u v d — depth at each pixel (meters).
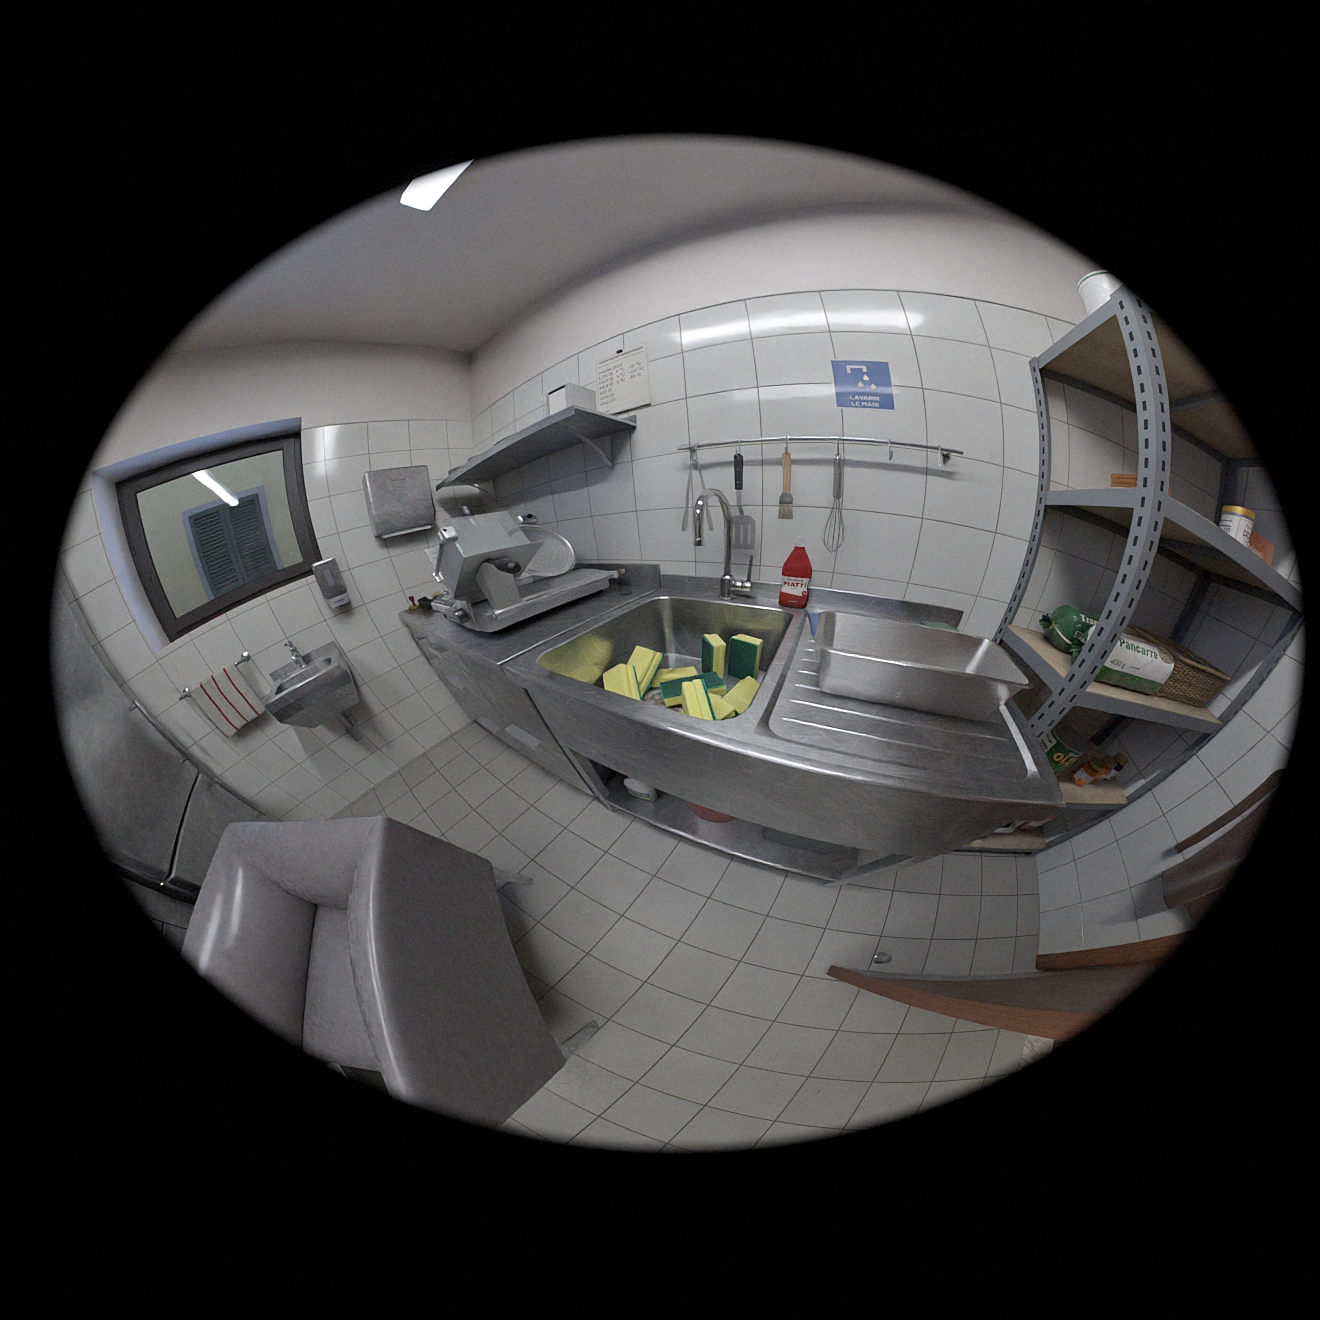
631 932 0.470
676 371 0.488
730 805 0.388
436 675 1.213
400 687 1.037
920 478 0.425
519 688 0.570
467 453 0.968
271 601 0.432
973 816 0.171
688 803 0.734
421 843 0.315
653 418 0.613
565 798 0.995
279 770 0.419
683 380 0.503
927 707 0.298
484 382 0.700
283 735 0.479
